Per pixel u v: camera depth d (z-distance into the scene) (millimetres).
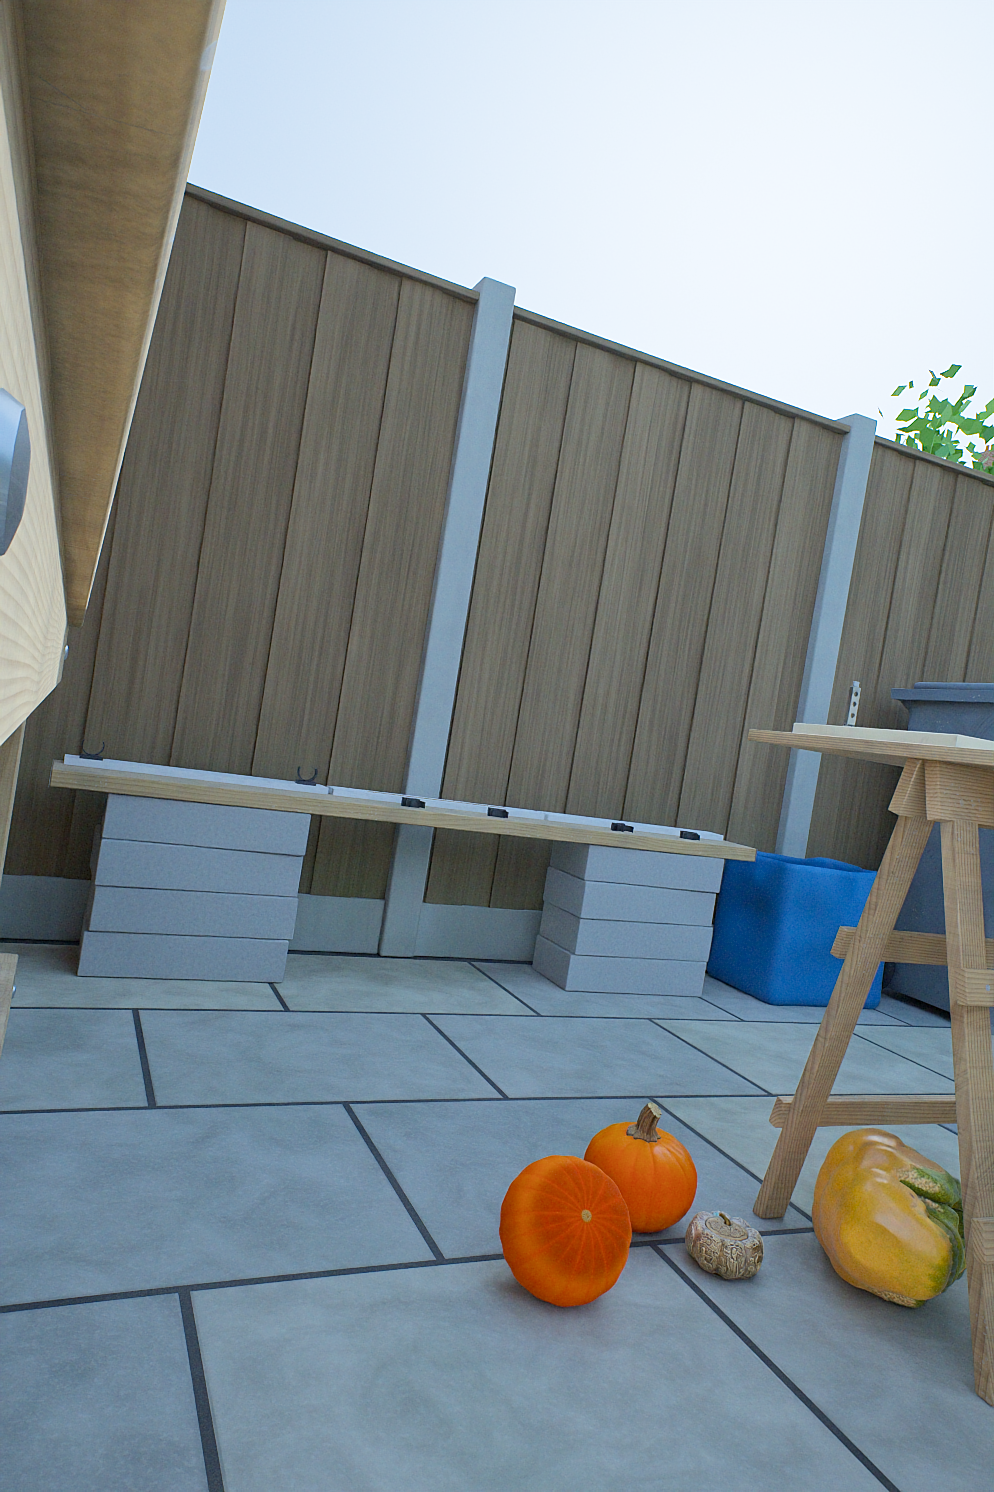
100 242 150
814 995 2777
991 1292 1096
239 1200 1237
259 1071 1666
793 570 3071
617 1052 2078
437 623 2569
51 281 168
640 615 2867
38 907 2252
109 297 170
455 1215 1282
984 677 3451
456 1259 1180
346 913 2556
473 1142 1514
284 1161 1358
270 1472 821
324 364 2422
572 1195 1106
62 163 129
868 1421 1009
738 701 3039
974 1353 1093
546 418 2692
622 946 2571
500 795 2727
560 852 2658
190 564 2339
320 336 2412
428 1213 1276
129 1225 1147
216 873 2123
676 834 2764
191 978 2119
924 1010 2987
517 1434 907
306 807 2187
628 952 2580
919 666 3337
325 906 2531
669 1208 1274
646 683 2882
